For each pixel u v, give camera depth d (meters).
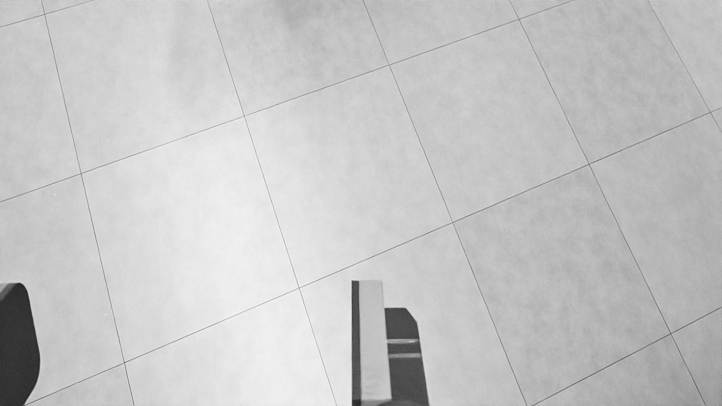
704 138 1.322
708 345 1.173
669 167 1.290
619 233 1.229
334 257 1.153
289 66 1.274
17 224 1.112
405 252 1.171
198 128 1.208
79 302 1.080
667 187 1.274
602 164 1.276
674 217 1.254
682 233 1.244
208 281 1.115
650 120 1.322
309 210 1.178
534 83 1.322
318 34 1.306
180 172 1.176
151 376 1.053
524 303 1.163
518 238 1.204
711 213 1.265
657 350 1.160
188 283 1.110
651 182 1.274
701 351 1.168
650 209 1.254
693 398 1.138
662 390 1.136
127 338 1.069
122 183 1.157
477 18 1.361
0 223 1.110
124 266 1.108
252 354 1.082
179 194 1.161
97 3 1.275
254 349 1.085
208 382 1.059
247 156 1.200
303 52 1.288
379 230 1.179
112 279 1.098
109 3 1.277
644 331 1.169
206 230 1.145
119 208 1.141
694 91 1.358
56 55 1.227
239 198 1.171
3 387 0.131
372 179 1.212
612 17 1.400
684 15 1.424
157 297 1.096
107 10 1.272
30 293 1.076
